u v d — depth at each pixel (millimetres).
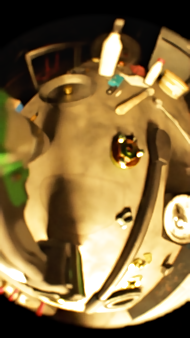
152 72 219
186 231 108
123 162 158
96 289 118
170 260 155
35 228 141
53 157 173
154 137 172
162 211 181
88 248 148
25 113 184
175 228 137
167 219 164
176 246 166
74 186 169
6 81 1292
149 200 154
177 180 203
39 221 146
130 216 171
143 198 181
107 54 159
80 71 211
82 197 167
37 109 190
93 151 186
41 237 139
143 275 139
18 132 50
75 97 204
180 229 118
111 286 104
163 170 201
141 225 144
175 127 244
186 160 223
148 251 158
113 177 181
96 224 160
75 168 175
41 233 141
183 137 242
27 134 64
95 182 175
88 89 216
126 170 187
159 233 170
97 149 188
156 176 163
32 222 143
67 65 1580
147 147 206
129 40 369
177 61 199
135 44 409
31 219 144
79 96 206
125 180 183
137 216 172
